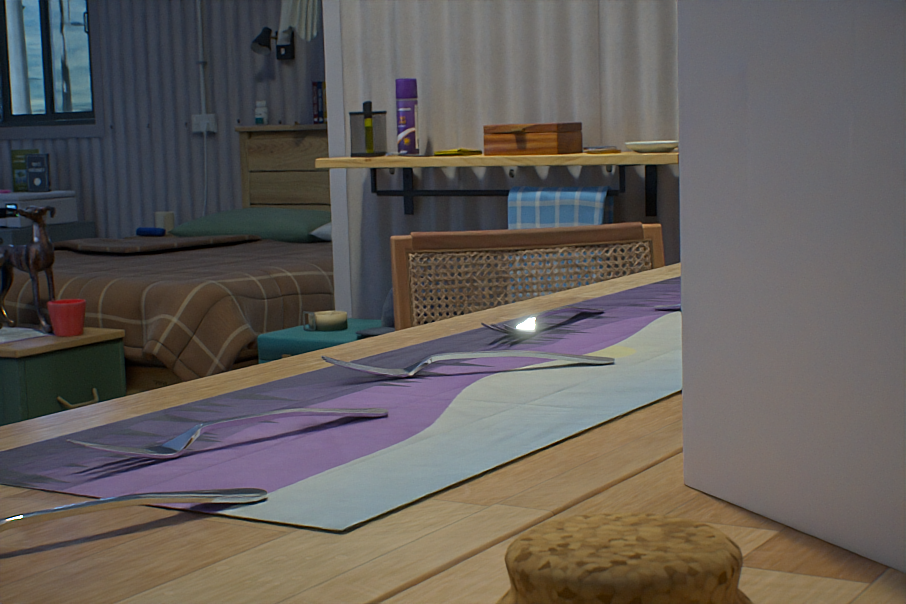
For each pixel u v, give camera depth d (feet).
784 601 1.347
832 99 1.475
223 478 1.854
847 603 1.336
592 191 9.953
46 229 14.640
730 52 1.623
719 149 1.654
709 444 1.719
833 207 1.480
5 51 25.098
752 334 1.622
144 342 14.837
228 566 1.501
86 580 1.467
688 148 1.713
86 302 15.164
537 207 10.151
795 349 1.552
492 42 10.765
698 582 1.119
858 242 1.449
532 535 1.213
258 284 15.151
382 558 1.515
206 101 22.797
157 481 1.849
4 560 1.541
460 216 11.062
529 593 1.151
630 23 10.237
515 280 8.463
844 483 1.491
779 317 1.574
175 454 1.969
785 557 1.478
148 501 1.662
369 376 2.554
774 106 1.558
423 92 11.132
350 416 2.169
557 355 2.585
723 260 1.661
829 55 1.476
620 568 1.119
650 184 10.245
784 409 1.577
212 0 22.499
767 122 1.570
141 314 14.818
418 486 1.783
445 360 2.697
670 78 10.151
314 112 21.252
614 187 10.451
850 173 1.455
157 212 22.689
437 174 11.129
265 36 21.347
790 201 1.541
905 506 1.409
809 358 1.531
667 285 3.739
